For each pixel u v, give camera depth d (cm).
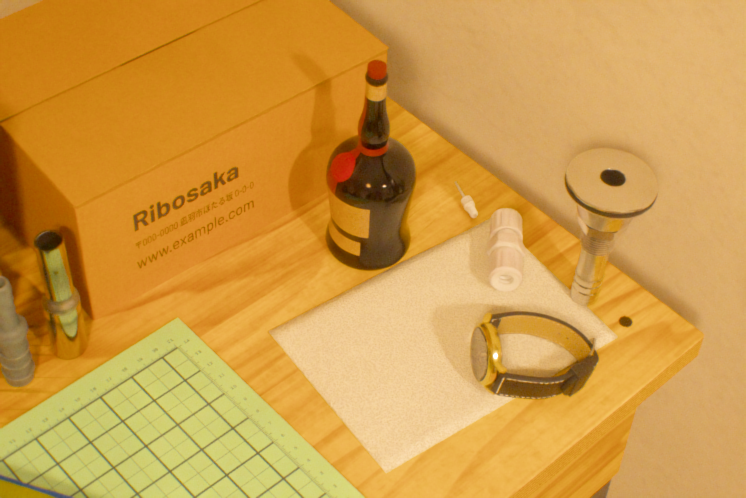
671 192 106.4
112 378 92.2
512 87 115.1
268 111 95.2
